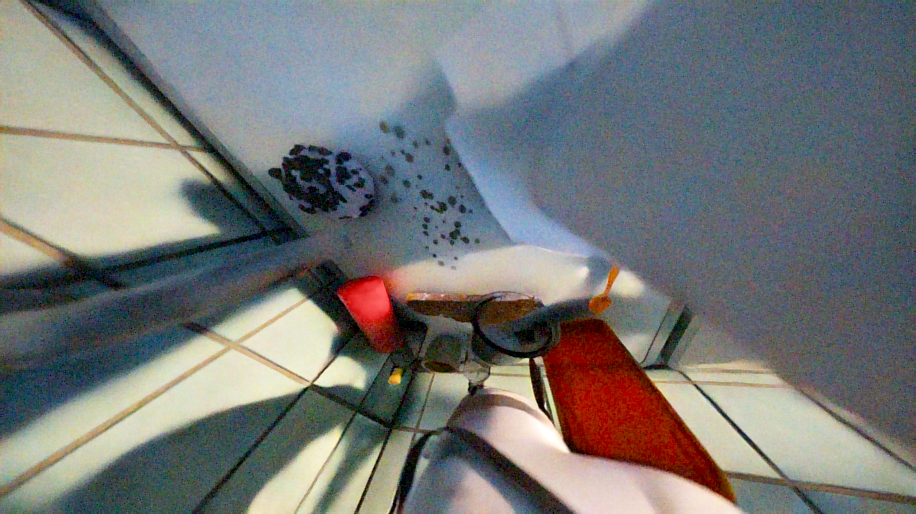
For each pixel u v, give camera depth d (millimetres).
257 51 128
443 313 266
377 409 296
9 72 109
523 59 66
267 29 121
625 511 52
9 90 108
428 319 301
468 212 178
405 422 315
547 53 64
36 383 100
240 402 164
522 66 67
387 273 248
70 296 110
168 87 148
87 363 112
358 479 245
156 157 151
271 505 169
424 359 280
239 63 133
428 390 360
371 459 268
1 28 110
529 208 96
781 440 210
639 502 55
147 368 129
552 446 81
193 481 135
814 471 188
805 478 186
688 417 244
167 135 160
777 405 236
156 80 146
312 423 211
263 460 170
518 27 62
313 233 223
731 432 224
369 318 235
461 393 338
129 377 122
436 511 51
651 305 217
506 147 83
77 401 107
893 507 164
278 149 167
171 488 127
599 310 226
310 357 223
